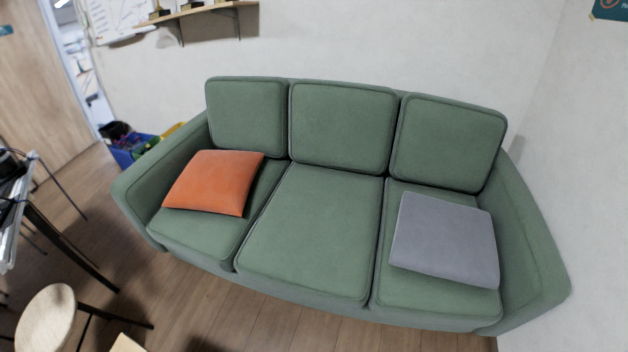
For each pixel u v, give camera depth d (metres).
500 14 0.671
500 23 0.694
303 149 1.016
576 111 0.544
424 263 0.627
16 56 0.961
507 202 0.724
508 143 1.016
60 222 1.156
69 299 0.443
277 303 0.973
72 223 1.171
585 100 0.496
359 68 1.014
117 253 1.063
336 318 0.927
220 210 0.792
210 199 0.789
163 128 1.623
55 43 1.307
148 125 1.652
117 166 1.746
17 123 1.130
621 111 0.352
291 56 1.050
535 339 0.524
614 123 0.379
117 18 1.027
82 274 0.900
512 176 0.799
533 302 0.464
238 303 0.955
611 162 0.390
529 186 0.813
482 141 0.788
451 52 0.847
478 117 0.763
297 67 1.082
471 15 0.719
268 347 0.809
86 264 0.706
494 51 0.777
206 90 0.999
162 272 1.025
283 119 0.994
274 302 0.976
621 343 0.234
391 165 0.982
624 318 0.251
